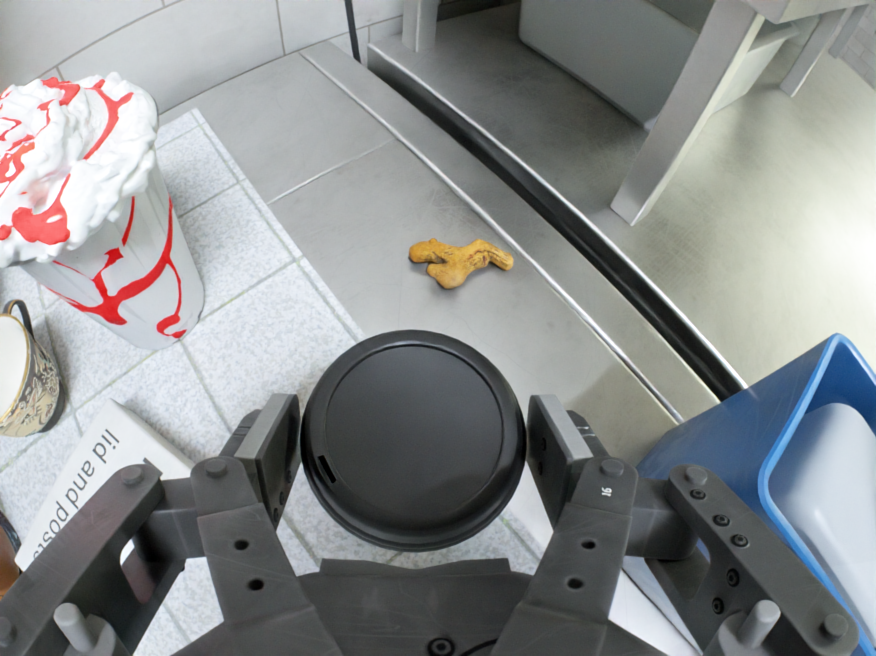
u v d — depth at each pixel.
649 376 0.254
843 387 0.131
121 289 0.168
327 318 0.251
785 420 0.111
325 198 0.291
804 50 0.429
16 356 0.196
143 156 0.135
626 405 0.245
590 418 0.240
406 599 0.061
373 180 0.301
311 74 0.354
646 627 0.190
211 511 0.075
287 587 0.055
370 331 0.252
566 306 0.270
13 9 0.175
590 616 0.051
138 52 0.289
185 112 0.325
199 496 0.079
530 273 0.278
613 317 0.270
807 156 0.424
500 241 0.287
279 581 0.056
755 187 0.376
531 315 0.265
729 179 0.375
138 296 0.180
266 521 0.068
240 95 0.337
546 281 0.280
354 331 0.249
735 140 0.408
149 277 0.179
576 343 0.260
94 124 0.125
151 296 0.188
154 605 0.072
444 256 0.265
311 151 0.310
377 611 0.059
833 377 0.134
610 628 0.055
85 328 0.233
